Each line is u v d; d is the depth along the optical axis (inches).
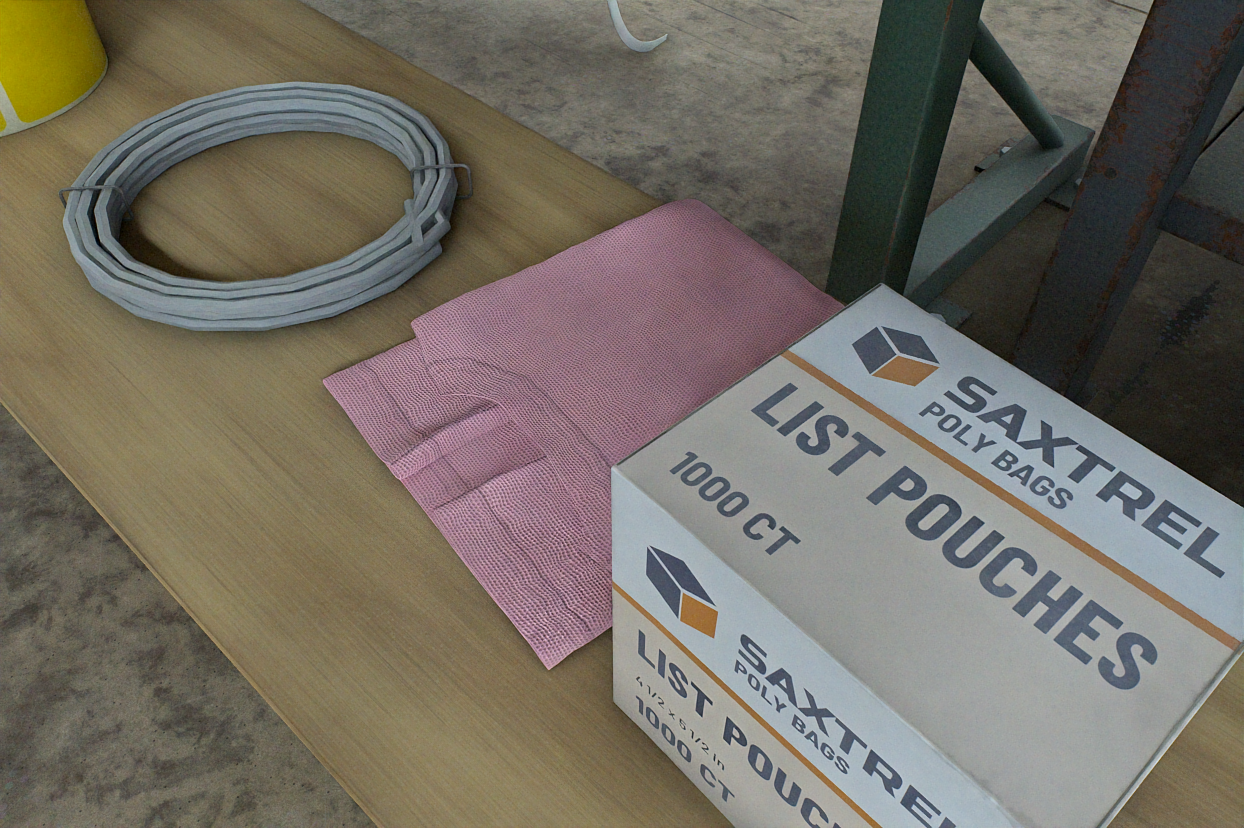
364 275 22.96
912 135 27.92
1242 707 17.10
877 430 12.83
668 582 12.86
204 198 26.52
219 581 18.59
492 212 26.23
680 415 20.88
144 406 21.52
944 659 10.66
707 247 24.27
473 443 20.78
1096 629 10.92
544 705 17.01
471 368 21.89
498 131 28.80
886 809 11.41
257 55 31.57
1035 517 11.93
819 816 12.91
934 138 28.72
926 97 26.98
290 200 26.50
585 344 22.33
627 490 12.38
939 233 36.61
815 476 12.32
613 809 15.84
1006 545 11.65
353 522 19.52
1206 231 26.92
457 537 19.04
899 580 11.32
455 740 16.58
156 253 24.97
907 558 11.52
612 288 23.67
